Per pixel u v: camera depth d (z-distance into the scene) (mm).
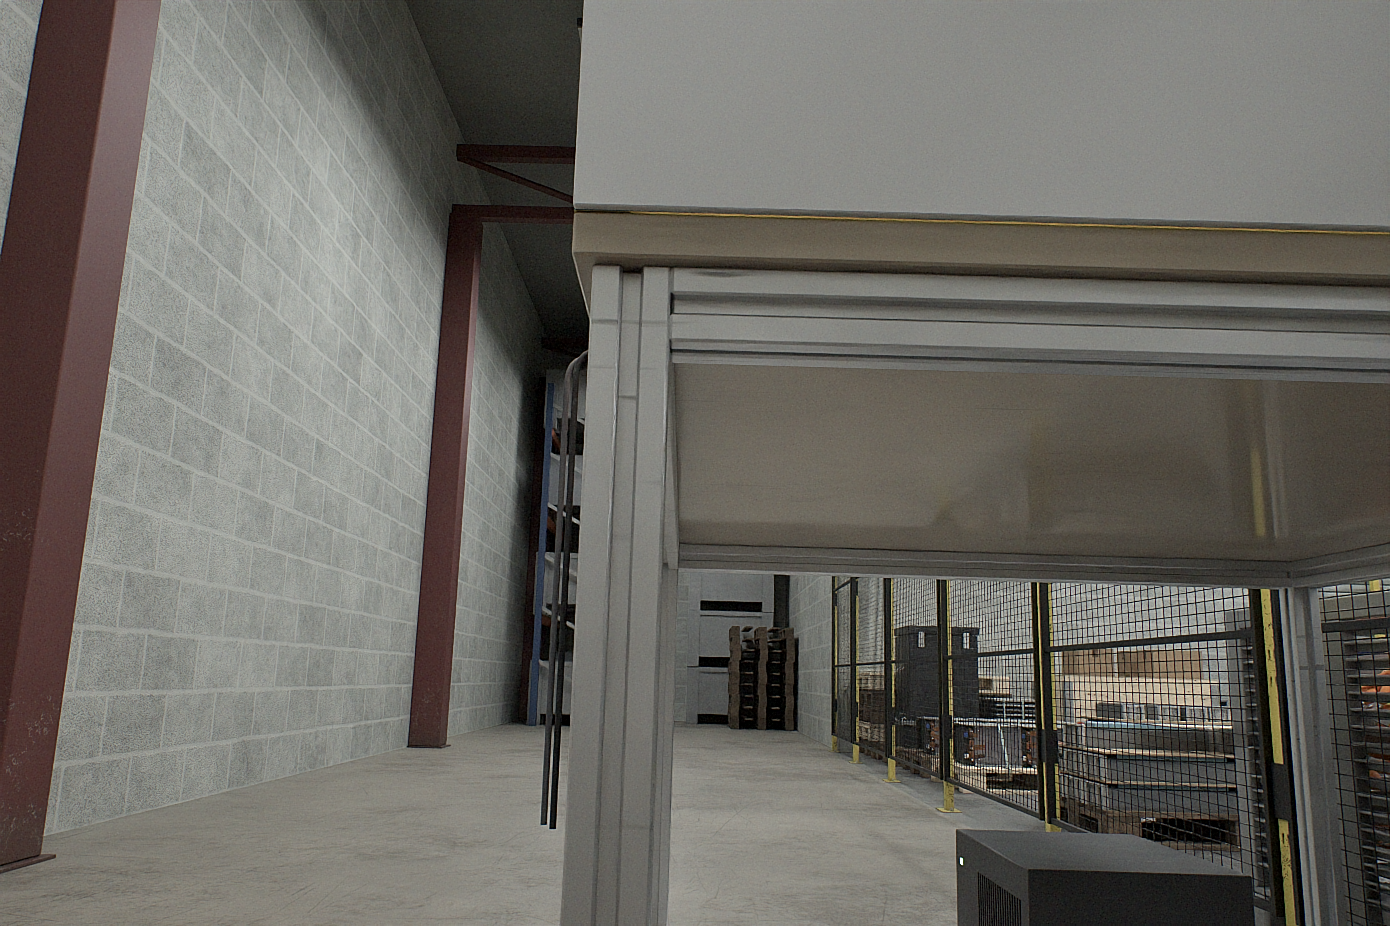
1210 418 849
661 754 1686
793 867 3731
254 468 5677
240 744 5597
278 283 5929
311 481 6523
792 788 6468
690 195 557
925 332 559
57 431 3480
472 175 10803
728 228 560
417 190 8748
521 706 14681
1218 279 564
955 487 1177
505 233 12567
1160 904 1222
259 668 5816
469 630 11273
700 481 1188
